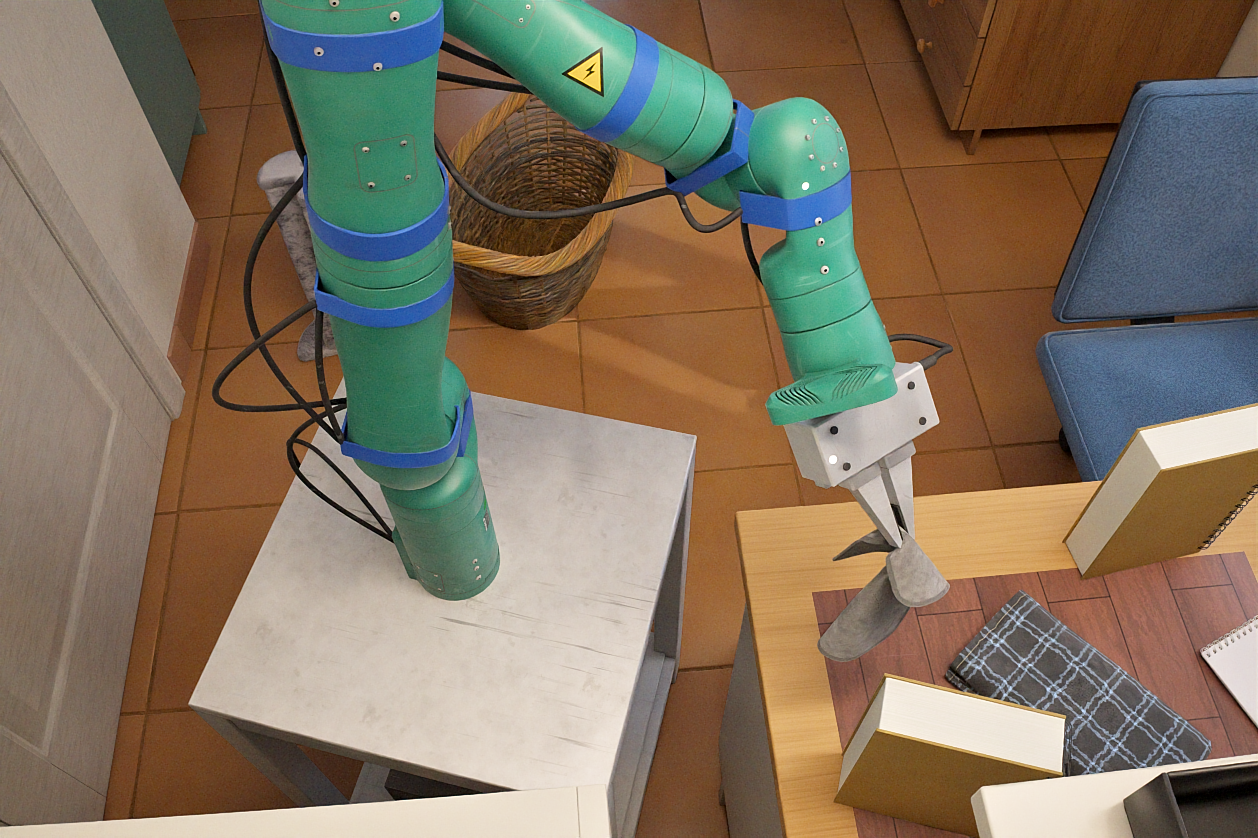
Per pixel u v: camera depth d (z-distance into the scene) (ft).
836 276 2.391
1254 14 7.374
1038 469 6.729
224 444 6.907
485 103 8.761
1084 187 8.149
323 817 2.094
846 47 9.130
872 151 8.386
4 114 5.004
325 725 3.399
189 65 8.314
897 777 2.899
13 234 5.113
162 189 7.083
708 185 2.401
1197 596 3.604
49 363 5.413
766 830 3.861
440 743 3.364
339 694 3.457
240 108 8.784
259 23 9.443
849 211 2.403
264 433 6.952
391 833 2.076
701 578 6.336
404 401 2.589
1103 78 7.799
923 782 2.878
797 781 3.282
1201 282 5.210
